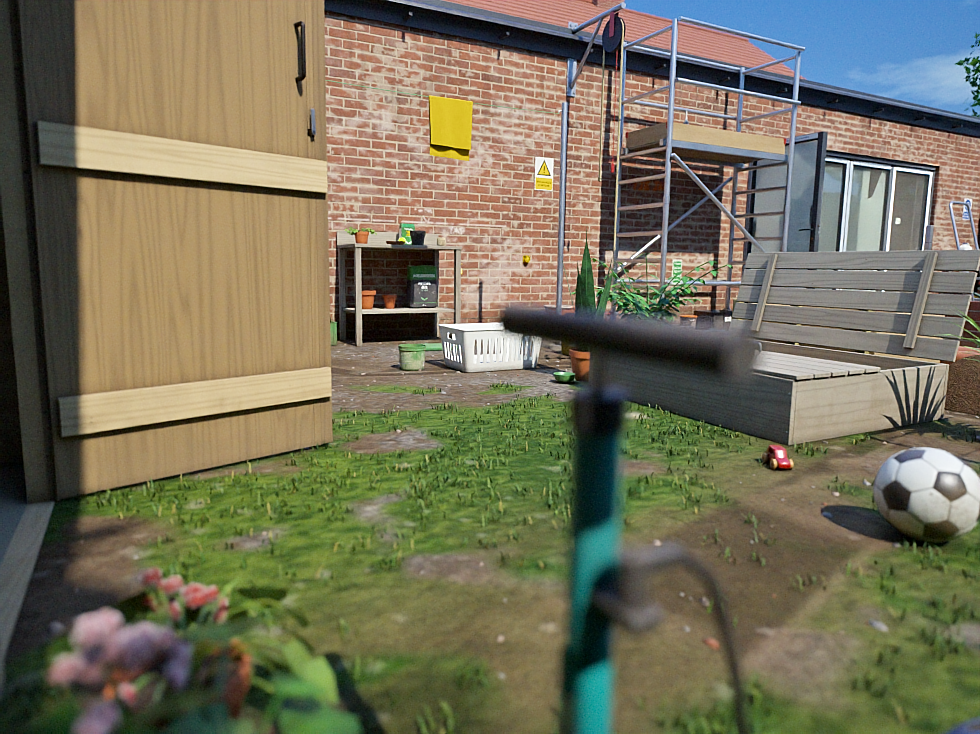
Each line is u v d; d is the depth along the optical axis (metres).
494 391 3.345
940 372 2.792
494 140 5.966
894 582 1.347
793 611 1.227
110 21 1.687
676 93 6.873
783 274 3.629
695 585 1.323
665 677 1.024
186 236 1.878
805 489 1.912
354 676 1.016
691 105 6.990
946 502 1.452
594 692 0.461
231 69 1.920
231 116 1.934
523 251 6.256
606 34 5.753
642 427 2.607
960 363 3.092
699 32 21.216
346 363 4.222
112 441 1.794
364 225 5.506
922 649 1.109
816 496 1.854
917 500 1.477
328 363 2.260
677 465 2.128
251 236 2.016
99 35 1.673
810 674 1.037
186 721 0.699
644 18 20.214
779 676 1.030
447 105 4.440
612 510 0.447
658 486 1.921
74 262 1.686
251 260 2.024
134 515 1.648
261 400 2.075
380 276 5.631
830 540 1.553
